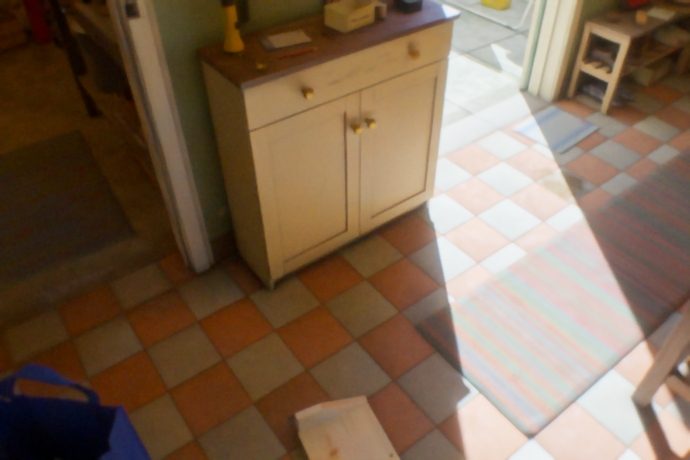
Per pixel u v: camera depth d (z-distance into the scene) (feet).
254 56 5.116
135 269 6.987
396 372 5.826
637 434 5.241
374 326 6.282
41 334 6.227
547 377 5.722
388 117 6.202
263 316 6.417
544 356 5.916
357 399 5.426
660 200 7.858
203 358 5.981
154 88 5.224
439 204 7.873
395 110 6.209
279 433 5.327
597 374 5.733
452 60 11.313
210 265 7.029
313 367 5.886
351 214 6.716
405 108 6.294
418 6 5.891
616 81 9.213
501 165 8.560
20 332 6.248
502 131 9.292
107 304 6.558
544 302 6.477
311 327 6.282
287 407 5.536
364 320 6.348
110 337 6.196
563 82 9.885
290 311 6.459
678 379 4.956
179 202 6.150
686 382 4.920
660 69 10.455
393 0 6.028
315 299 6.590
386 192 6.949
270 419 5.438
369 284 6.758
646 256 7.016
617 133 9.225
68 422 4.446
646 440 5.192
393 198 7.111
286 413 5.486
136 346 6.102
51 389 5.691
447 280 6.791
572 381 5.678
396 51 5.678
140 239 7.402
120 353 6.032
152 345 6.121
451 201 7.921
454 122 9.511
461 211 7.755
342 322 6.331
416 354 5.992
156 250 7.241
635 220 7.541
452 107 9.890
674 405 5.460
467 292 6.615
